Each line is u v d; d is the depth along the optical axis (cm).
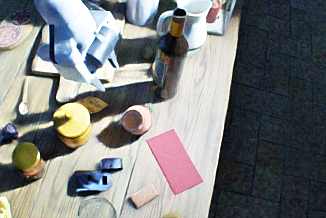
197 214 83.9
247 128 184.6
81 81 65.0
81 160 87.1
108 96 96.9
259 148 179.7
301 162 178.4
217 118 97.4
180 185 86.7
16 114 90.9
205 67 105.3
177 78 90.2
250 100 193.4
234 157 175.7
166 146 91.3
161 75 88.8
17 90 94.5
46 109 92.8
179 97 99.2
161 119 95.3
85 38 60.7
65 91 93.6
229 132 182.5
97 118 93.3
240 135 182.1
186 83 101.8
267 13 229.3
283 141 183.3
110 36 64.2
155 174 87.7
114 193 84.1
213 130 95.4
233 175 171.0
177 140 92.5
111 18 66.5
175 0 114.8
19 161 75.4
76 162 86.7
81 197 82.6
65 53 57.7
